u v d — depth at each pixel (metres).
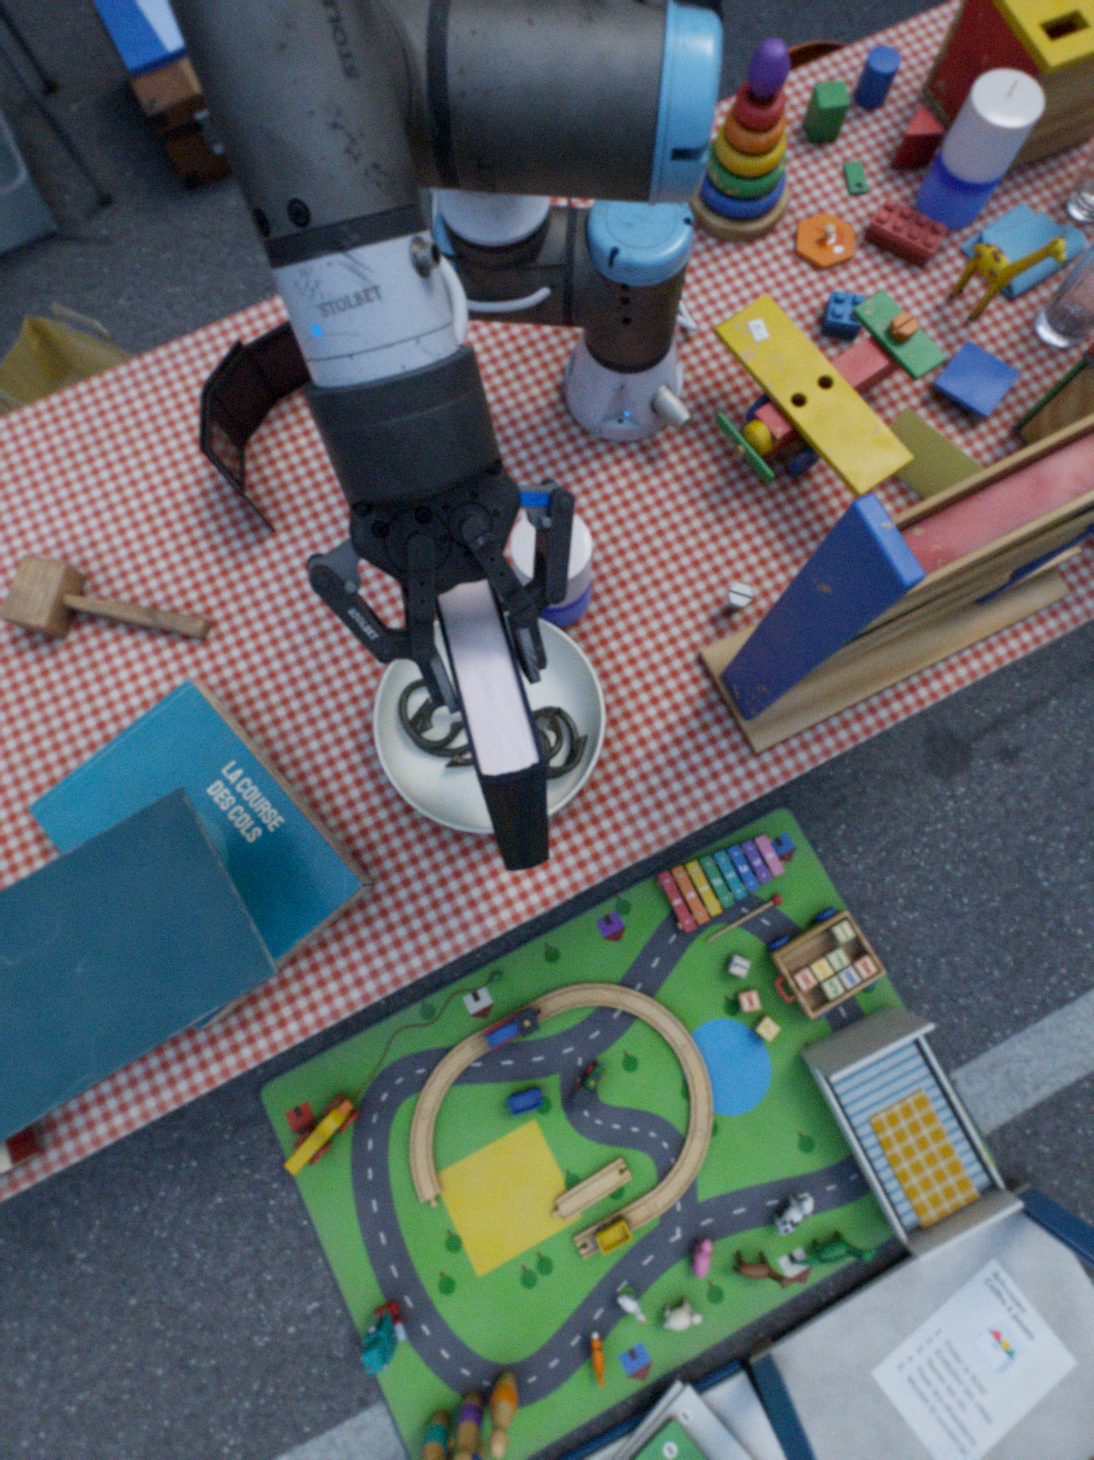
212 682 0.708
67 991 0.531
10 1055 0.523
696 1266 1.234
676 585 0.725
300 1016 0.649
